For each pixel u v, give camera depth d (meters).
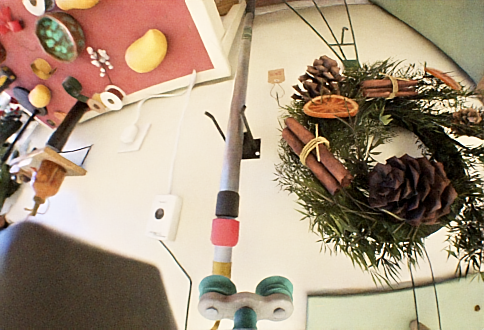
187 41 0.315
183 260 0.224
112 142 0.431
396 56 0.331
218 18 0.377
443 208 0.091
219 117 0.353
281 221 0.221
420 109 0.169
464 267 0.118
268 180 0.255
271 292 0.112
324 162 0.132
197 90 0.434
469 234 0.086
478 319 0.073
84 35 0.274
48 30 0.232
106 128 0.490
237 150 0.230
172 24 0.280
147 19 0.266
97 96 0.435
